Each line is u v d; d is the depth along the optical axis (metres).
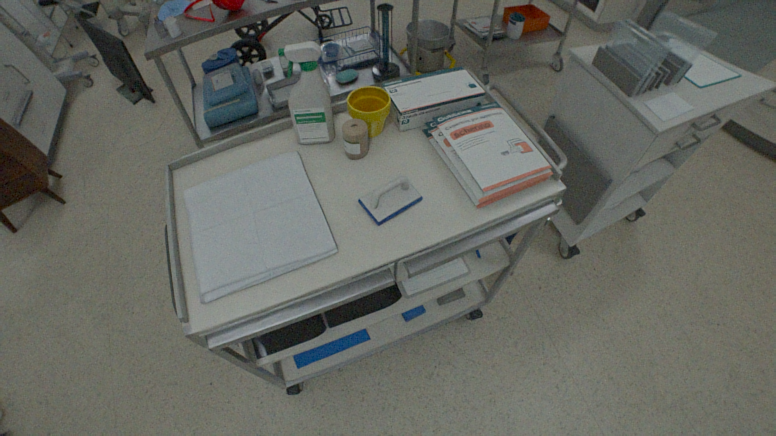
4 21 2.267
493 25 2.007
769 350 1.366
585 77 1.140
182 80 2.617
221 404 1.369
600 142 1.190
